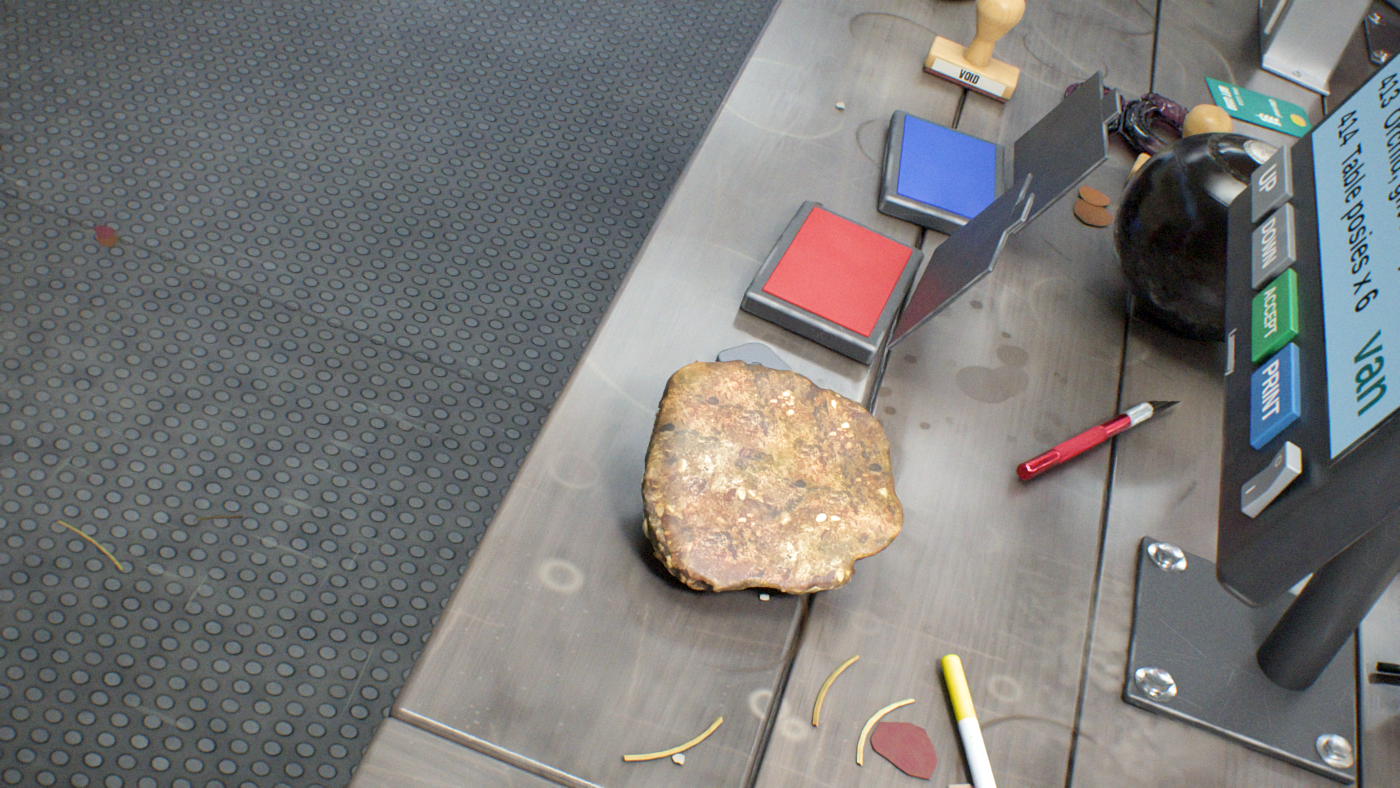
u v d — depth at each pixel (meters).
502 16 3.026
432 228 2.531
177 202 2.412
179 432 2.097
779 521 0.821
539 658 0.764
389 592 2.011
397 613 1.992
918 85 1.245
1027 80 1.301
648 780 0.732
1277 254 0.807
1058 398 1.014
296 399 2.197
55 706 1.759
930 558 0.883
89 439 2.045
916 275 1.065
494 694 0.742
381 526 2.082
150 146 2.487
